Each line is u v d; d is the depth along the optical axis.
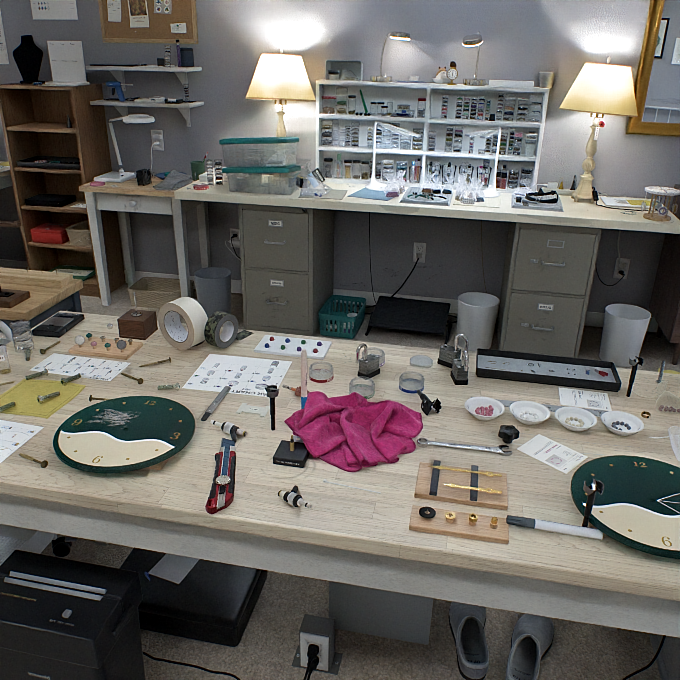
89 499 1.060
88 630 1.281
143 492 1.068
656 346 3.453
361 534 0.988
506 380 1.450
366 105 3.431
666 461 1.176
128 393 1.363
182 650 1.678
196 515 1.027
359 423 1.255
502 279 3.625
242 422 1.270
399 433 1.228
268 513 1.027
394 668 1.643
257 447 1.193
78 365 1.473
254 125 3.611
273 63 3.170
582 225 2.928
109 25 3.533
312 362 1.512
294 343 1.587
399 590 1.054
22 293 1.822
